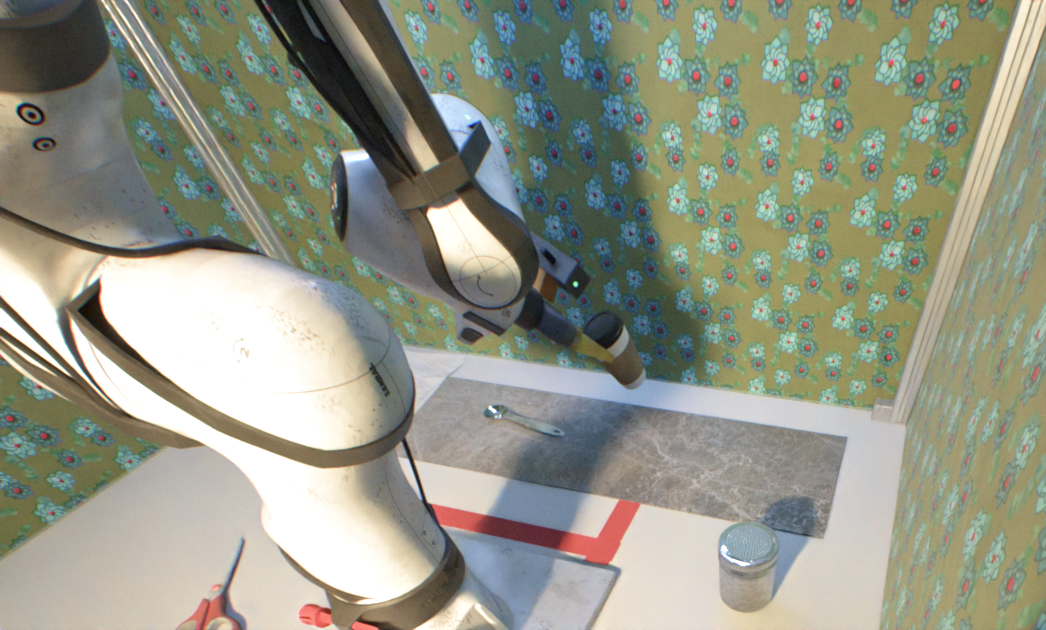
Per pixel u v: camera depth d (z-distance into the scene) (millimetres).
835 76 544
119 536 719
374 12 302
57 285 250
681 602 619
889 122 560
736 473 751
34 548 710
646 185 676
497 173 439
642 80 593
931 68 520
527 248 447
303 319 249
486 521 713
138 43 694
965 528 328
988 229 503
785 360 813
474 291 453
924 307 671
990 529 278
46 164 221
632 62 583
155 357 250
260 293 243
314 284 256
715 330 807
